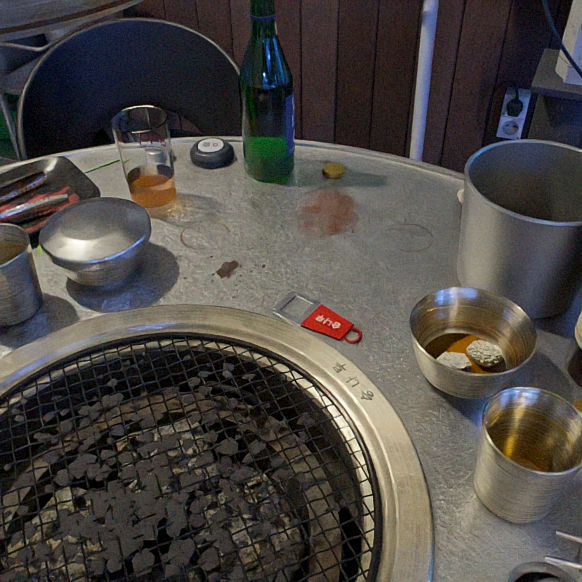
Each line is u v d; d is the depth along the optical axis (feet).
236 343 1.954
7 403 1.796
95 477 1.621
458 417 1.753
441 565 1.450
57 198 2.457
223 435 2.272
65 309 2.100
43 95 3.945
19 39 5.460
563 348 1.936
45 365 1.919
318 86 6.121
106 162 2.791
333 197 2.560
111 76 4.228
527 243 1.814
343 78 5.973
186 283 2.187
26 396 1.850
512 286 1.943
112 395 1.815
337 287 2.158
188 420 1.919
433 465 1.643
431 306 1.891
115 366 1.985
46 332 2.023
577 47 2.759
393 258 2.268
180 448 1.677
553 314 2.022
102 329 1.994
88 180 2.551
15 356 1.916
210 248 2.328
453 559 1.460
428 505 1.534
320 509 1.736
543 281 1.900
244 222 2.444
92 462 1.652
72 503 1.567
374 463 1.653
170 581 1.556
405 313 2.060
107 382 2.014
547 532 1.504
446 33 5.373
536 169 2.127
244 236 2.378
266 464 1.970
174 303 2.113
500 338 1.891
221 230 2.408
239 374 2.009
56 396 1.811
